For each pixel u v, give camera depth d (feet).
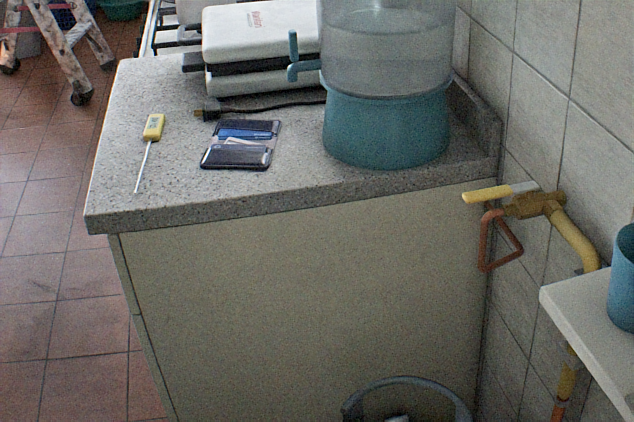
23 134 8.510
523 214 2.443
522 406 3.105
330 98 3.049
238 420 3.214
